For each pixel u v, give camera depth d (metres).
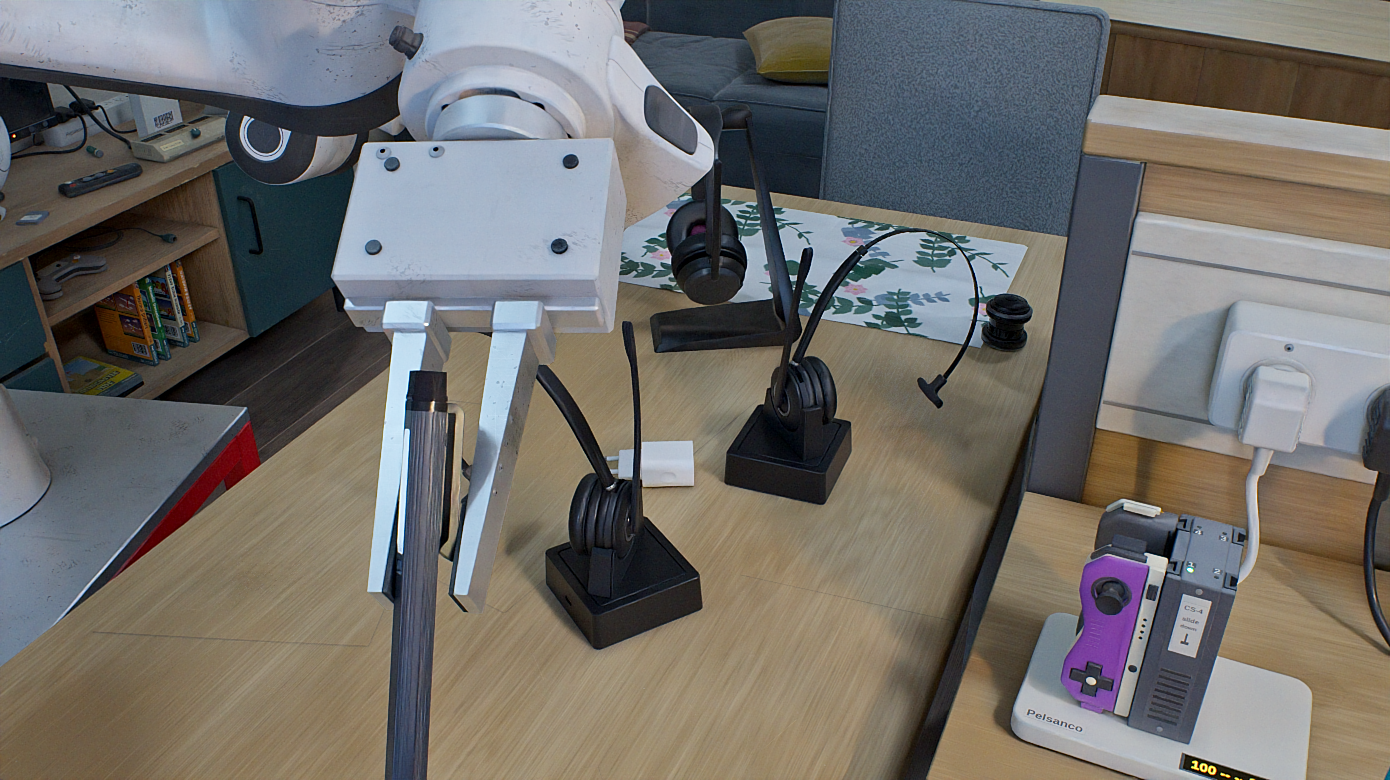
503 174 0.437
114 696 0.749
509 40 0.437
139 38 0.522
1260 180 0.708
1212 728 0.640
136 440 1.152
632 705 0.740
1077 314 0.789
